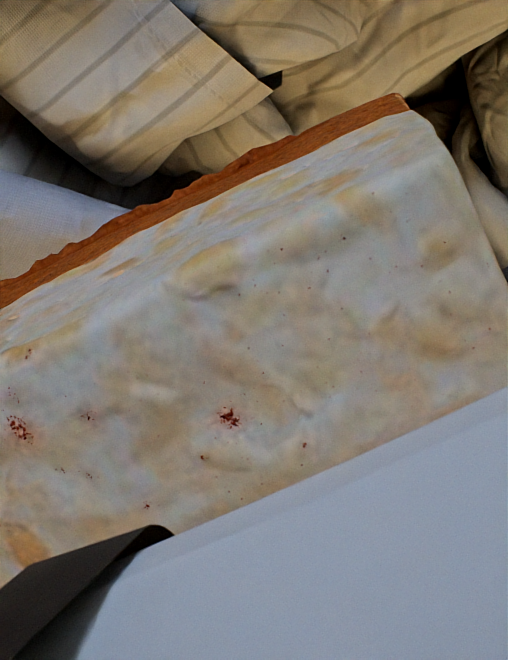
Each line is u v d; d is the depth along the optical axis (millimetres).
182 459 86
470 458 54
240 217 85
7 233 279
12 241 280
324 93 353
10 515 89
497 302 78
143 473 86
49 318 88
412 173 74
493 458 52
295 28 302
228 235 82
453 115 431
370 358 80
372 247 77
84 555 67
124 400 83
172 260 83
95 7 289
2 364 83
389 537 51
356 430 83
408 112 93
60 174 328
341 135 98
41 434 85
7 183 279
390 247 77
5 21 280
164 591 58
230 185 102
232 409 84
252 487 86
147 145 307
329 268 78
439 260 76
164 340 81
